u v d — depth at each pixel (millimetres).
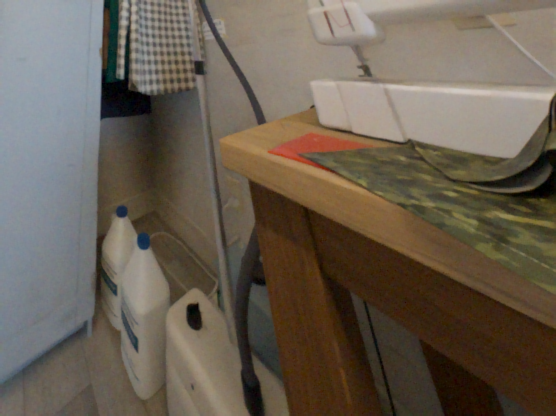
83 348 640
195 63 699
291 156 252
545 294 121
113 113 1200
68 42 906
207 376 433
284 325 237
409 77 522
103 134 1225
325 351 207
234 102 915
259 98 826
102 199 1120
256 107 620
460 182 188
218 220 555
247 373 403
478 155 227
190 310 525
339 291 228
